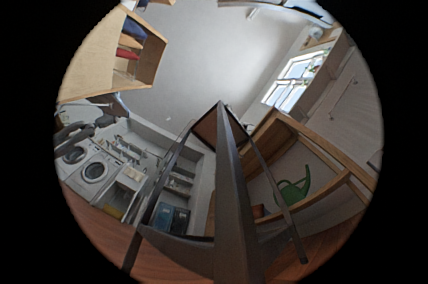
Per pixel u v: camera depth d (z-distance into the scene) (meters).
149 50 0.622
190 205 1.639
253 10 0.849
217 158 0.109
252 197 0.884
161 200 1.604
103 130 1.288
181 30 1.139
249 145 0.731
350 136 0.283
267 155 0.868
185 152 2.910
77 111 0.946
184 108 2.123
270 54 1.406
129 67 0.681
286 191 0.400
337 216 0.189
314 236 0.204
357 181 0.176
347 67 0.291
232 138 0.150
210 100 2.034
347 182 0.208
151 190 1.637
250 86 1.842
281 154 0.771
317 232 0.228
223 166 0.091
